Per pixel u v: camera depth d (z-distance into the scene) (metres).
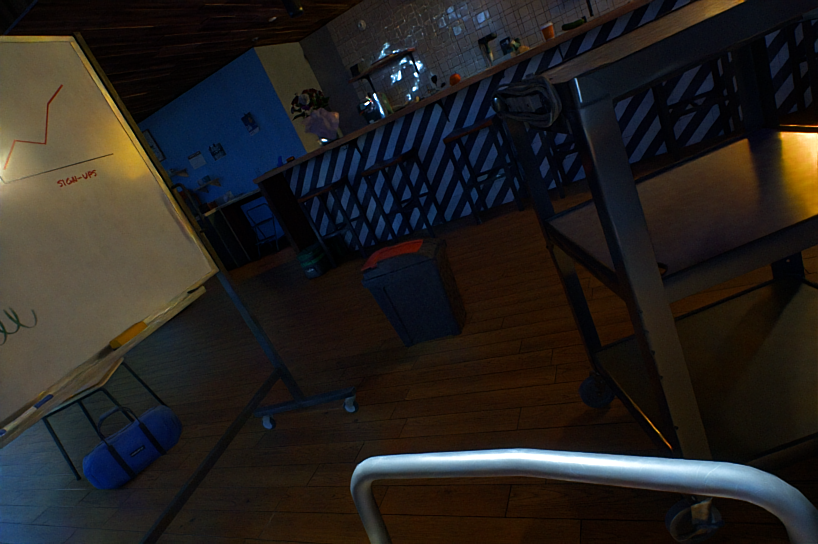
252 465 2.133
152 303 1.643
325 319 3.443
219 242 6.973
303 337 3.306
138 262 1.640
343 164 4.508
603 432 1.460
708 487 0.299
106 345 1.457
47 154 1.463
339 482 1.777
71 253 1.442
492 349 2.143
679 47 0.707
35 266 1.340
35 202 1.390
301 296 4.254
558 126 1.010
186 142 7.094
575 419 1.556
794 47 2.965
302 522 1.670
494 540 1.290
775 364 1.171
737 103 3.237
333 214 4.819
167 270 1.739
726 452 1.021
